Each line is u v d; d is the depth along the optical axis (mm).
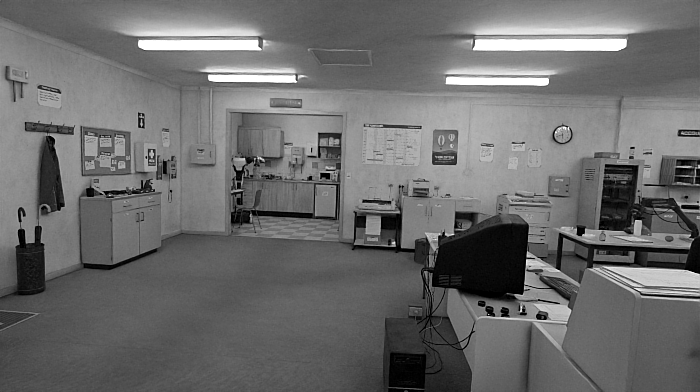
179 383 2421
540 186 6400
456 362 2808
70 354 2714
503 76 5022
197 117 6802
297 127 9676
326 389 2417
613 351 1176
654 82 5121
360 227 6575
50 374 2464
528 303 2070
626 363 1113
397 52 4182
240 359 2735
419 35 3597
